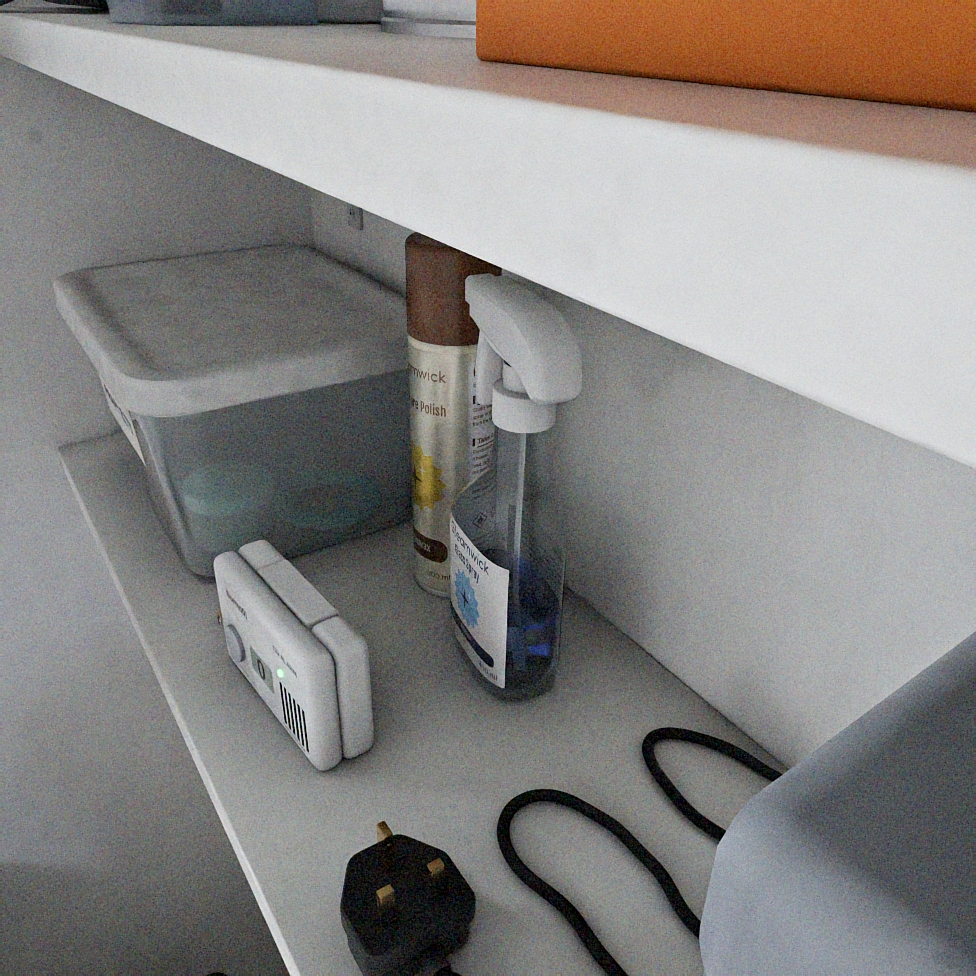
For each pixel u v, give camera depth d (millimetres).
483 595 467
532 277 91
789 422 395
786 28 93
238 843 406
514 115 86
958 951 116
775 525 418
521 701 492
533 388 388
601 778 444
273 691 460
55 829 939
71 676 872
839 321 61
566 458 555
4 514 769
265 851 402
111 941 1051
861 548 379
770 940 131
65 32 265
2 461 749
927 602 358
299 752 456
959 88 81
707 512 456
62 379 748
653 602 516
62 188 687
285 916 374
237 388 510
